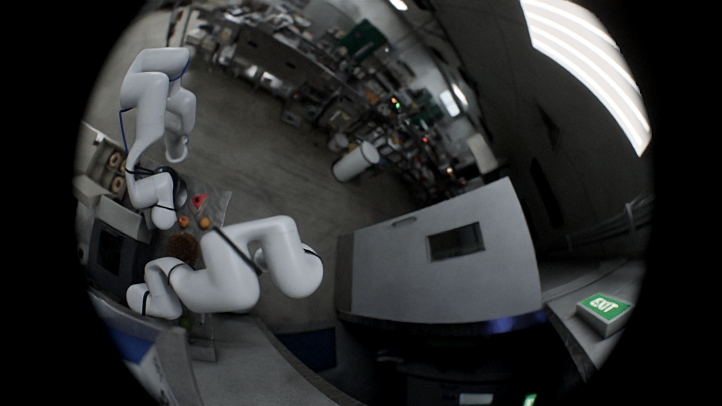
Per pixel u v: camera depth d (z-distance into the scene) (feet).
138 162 0.931
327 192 7.724
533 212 9.175
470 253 3.338
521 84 3.952
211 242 0.587
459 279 3.263
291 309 4.522
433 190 17.800
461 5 3.270
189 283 0.516
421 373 4.849
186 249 1.226
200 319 1.140
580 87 1.085
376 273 5.068
